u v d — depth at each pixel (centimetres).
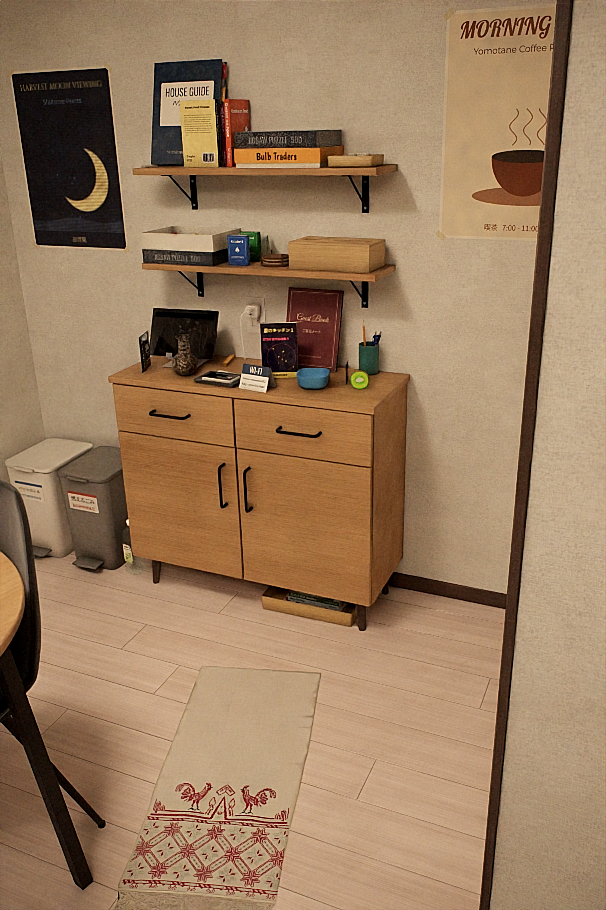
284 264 247.1
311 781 204.8
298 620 271.2
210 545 271.1
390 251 246.1
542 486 90.9
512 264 232.9
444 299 244.7
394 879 177.6
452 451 261.8
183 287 280.4
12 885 178.4
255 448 249.3
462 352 248.5
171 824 192.9
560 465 89.1
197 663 250.8
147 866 182.1
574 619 95.2
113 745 218.3
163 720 227.1
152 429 263.1
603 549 90.6
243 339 278.3
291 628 267.0
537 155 219.7
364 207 243.7
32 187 290.7
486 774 205.5
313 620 271.0
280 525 256.2
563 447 88.2
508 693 102.1
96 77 264.6
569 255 80.8
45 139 281.1
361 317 257.7
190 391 250.9
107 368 307.0
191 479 264.1
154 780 206.3
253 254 257.2
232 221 263.8
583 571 92.6
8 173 292.8
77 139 276.0
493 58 215.4
